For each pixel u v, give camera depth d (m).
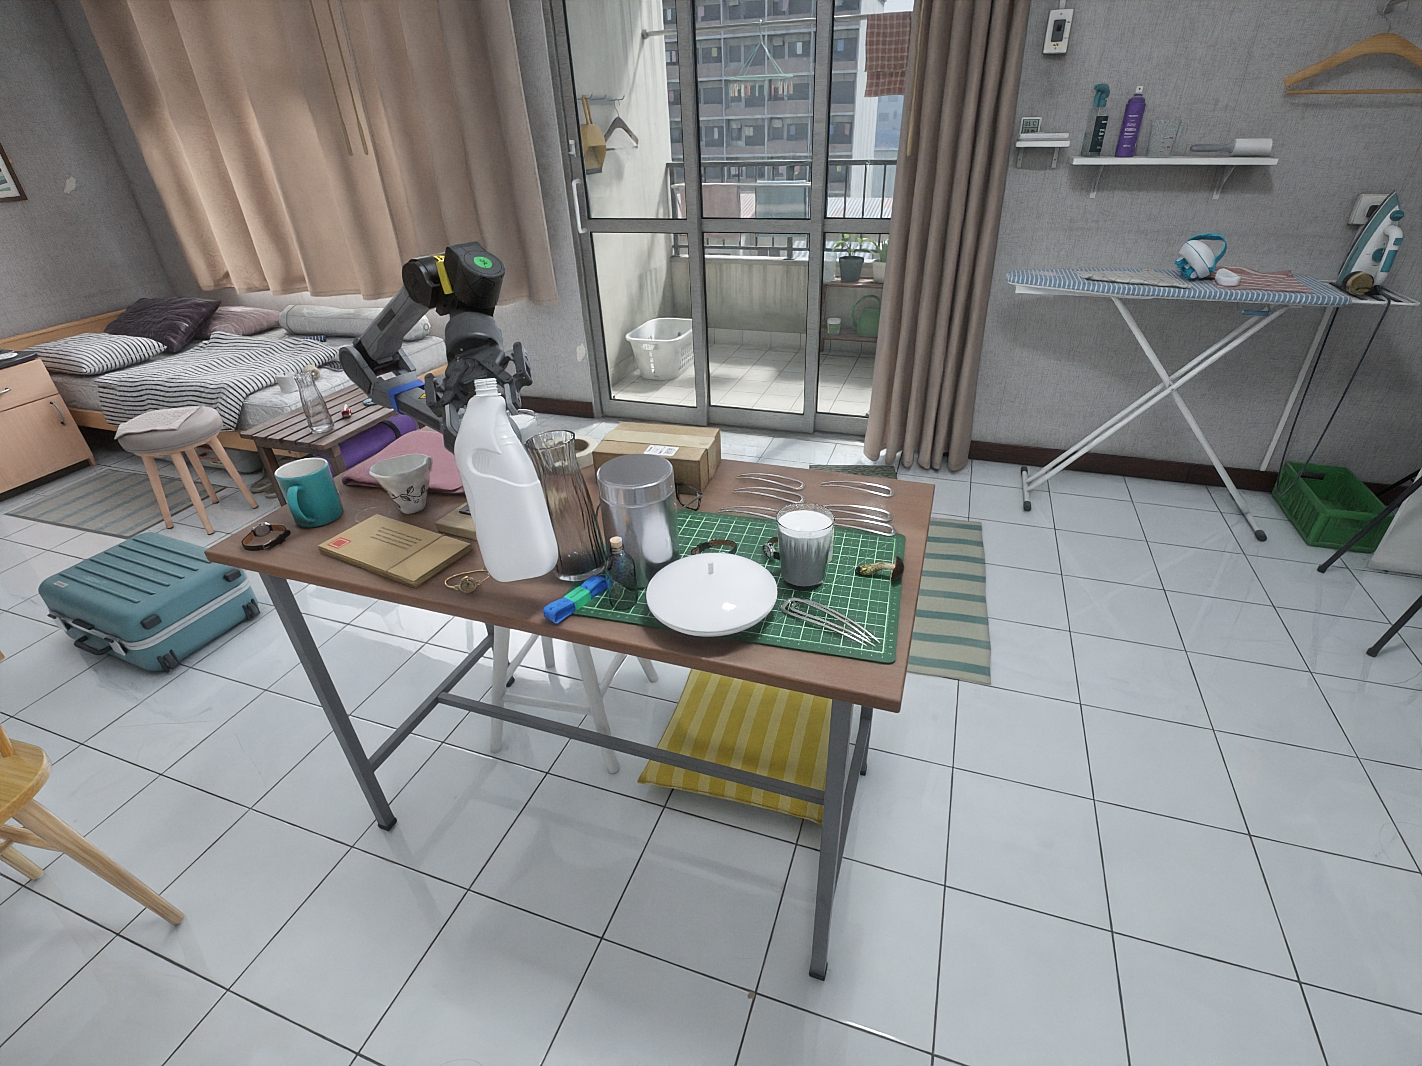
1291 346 2.361
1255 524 2.374
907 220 2.503
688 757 1.380
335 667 1.911
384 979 1.195
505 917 1.287
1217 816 1.421
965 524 2.463
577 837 1.431
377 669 1.899
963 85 2.265
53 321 3.494
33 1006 1.161
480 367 0.873
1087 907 1.267
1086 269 2.329
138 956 1.235
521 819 1.472
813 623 0.856
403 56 2.774
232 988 1.185
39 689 1.862
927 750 1.600
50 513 2.767
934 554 2.306
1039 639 1.924
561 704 1.540
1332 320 2.227
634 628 0.873
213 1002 1.166
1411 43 1.842
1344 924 1.218
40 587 1.927
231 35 2.886
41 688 1.866
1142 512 2.512
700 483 1.165
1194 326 2.429
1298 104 2.040
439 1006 1.155
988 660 1.846
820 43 2.421
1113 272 2.268
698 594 0.833
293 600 1.151
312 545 1.074
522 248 3.060
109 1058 1.092
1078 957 1.192
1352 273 1.973
